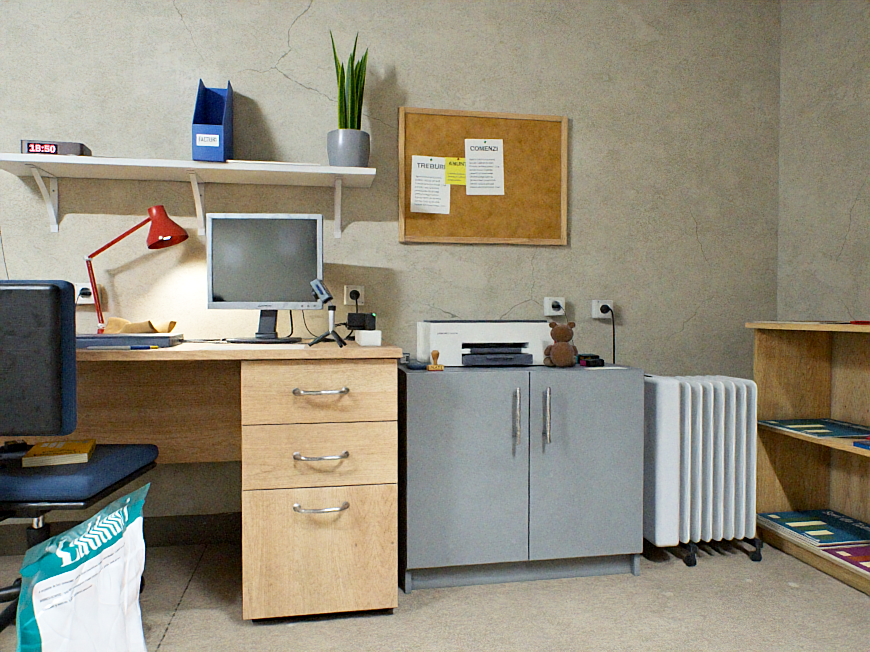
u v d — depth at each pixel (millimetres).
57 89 2212
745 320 2701
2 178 2189
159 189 2279
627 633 1686
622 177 2588
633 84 2586
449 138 2443
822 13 2475
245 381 1679
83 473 1568
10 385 1432
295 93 2354
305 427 1709
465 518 1928
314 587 1724
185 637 1664
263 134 2337
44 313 1431
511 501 1952
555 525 1979
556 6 2522
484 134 2466
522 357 2071
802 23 2577
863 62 2290
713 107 2651
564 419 1976
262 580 1699
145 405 2127
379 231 2420
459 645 1625
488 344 2273
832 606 1843
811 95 2532
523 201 2500
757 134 2690
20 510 1560
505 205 2488
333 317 1763
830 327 1980
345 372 1725
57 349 1445
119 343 1723
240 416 2182
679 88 2622
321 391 1670
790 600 1881
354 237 2404
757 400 2363
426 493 1905
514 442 1949
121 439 2117
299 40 2352
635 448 2020
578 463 1987
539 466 1965
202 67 2294
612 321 2466
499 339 2104
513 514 1954
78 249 2236
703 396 2157
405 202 2419
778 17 2694
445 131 2439
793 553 2221
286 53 2344
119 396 2112
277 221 2103
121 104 2250
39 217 2212
